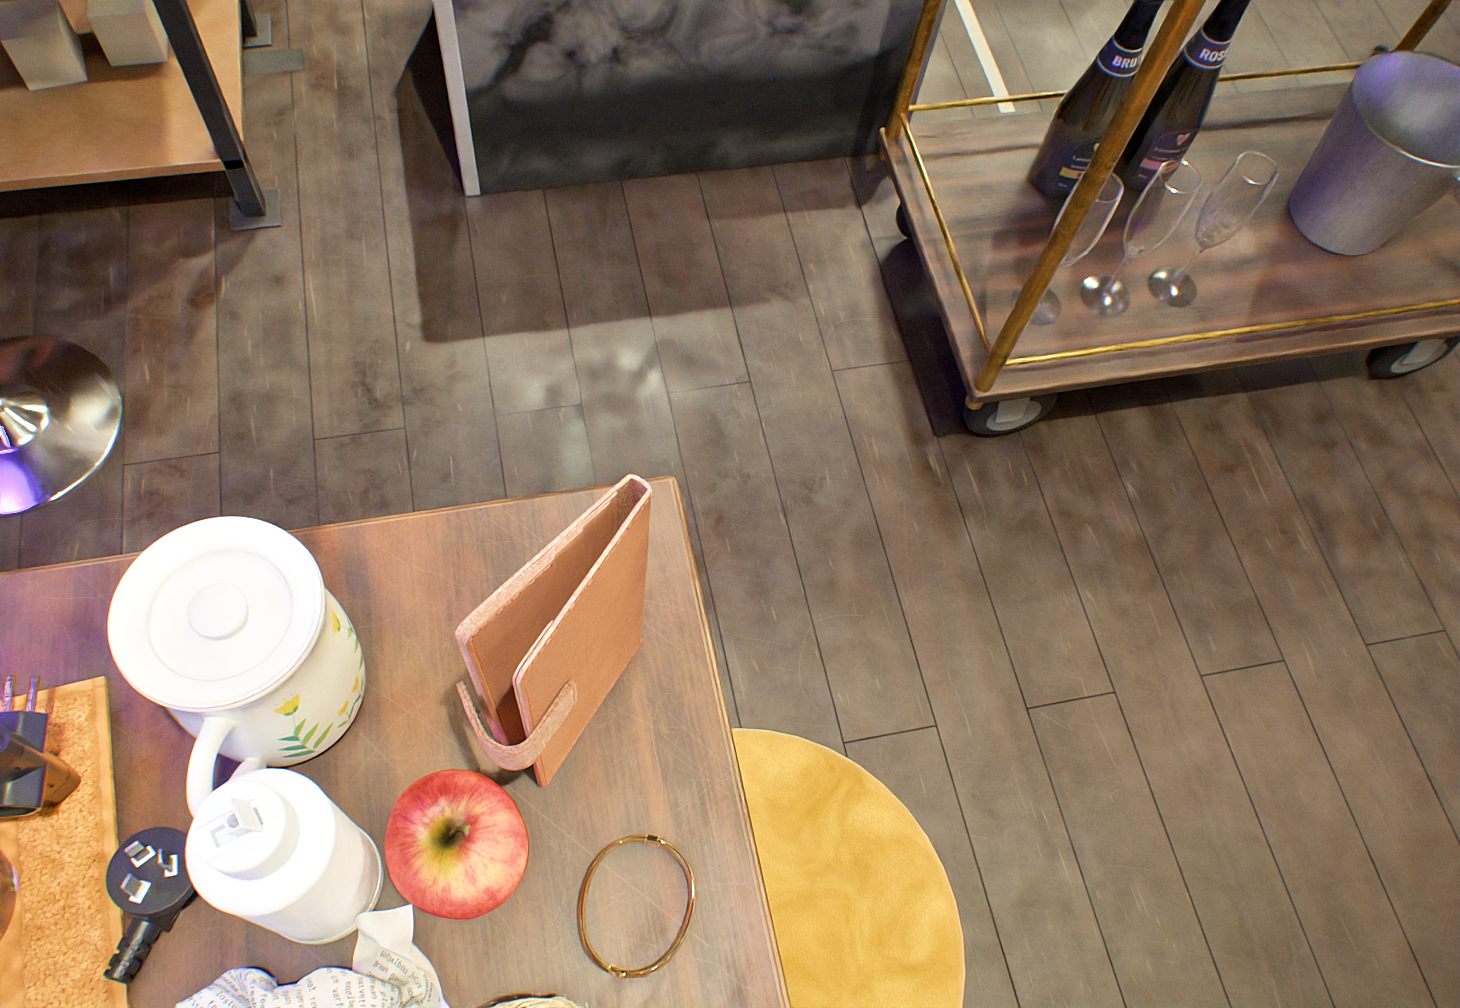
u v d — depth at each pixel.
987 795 1.359
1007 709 1.409
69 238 1.612
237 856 0.421
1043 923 1.298
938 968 0.845
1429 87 1.455
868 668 1.418
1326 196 1.473
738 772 0.596
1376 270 1.525
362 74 1.793
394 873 0.515
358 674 0.560
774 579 1.462
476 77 1.506
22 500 1.419
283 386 1.532
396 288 1.617
